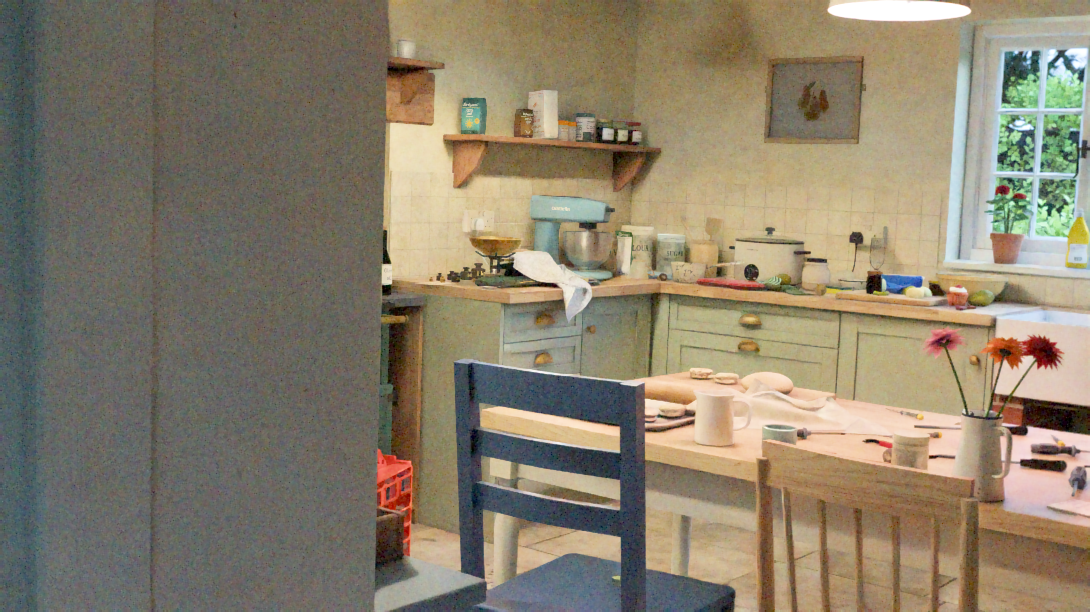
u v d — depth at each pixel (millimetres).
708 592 2692
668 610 2569
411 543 4564
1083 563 2155
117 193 463
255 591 544
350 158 563
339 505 577
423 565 1237
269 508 546
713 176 5724
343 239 564
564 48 5549
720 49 5666
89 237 456
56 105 442
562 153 5604
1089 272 4684
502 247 4600
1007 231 4925
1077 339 4156
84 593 468
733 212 5657
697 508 2649
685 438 2721
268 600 550
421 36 4887
